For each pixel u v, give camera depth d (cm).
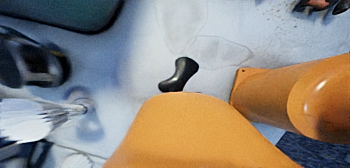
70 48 15.8
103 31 15.2
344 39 14.0
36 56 13.6
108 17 13.0
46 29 15.4
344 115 6.9
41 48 12.7
